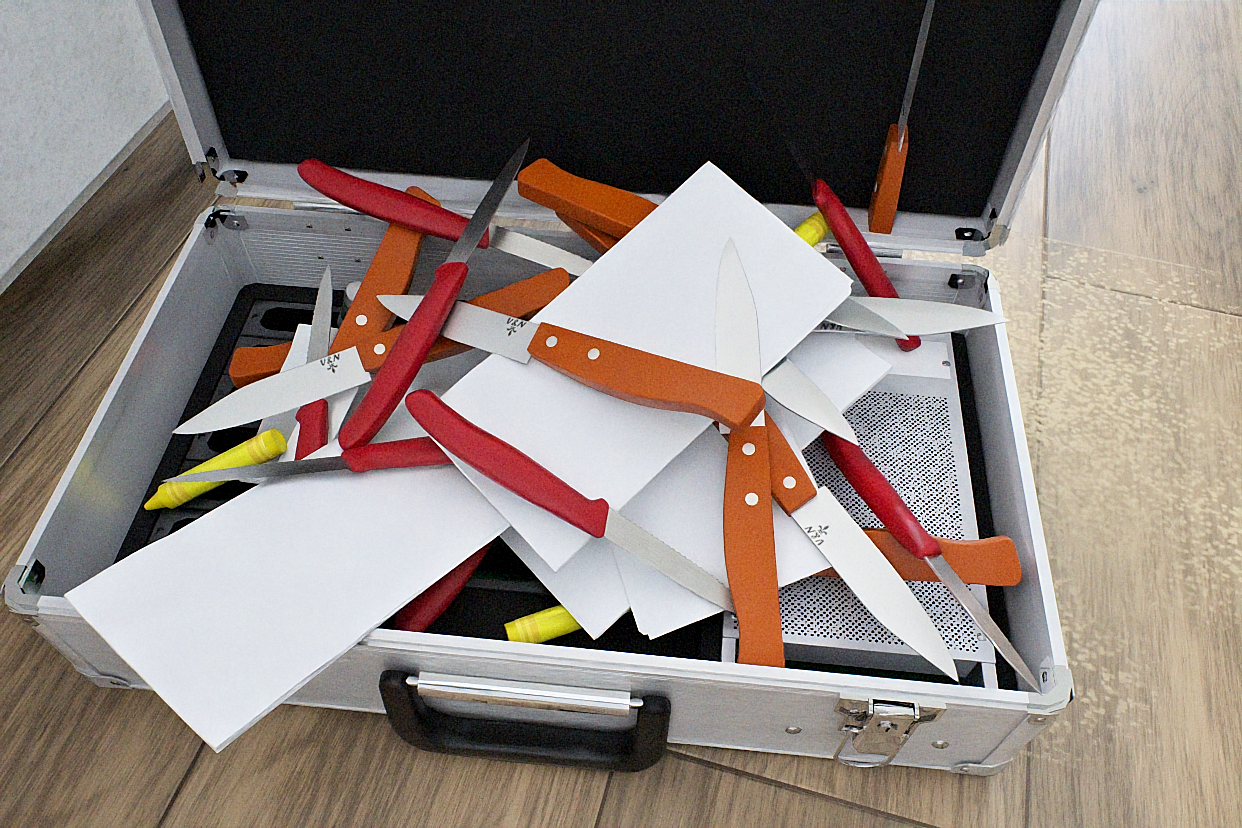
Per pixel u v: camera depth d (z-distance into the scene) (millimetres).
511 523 461
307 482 468
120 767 473
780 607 462
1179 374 636
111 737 482
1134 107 809
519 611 483
